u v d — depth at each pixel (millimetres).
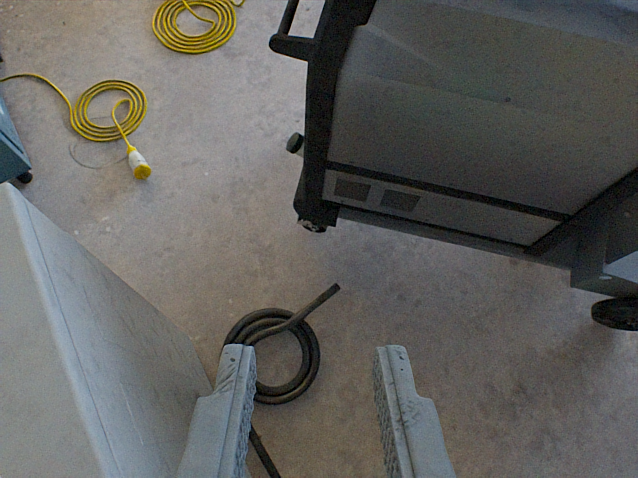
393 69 713
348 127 873
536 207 980
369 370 1202
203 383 1051
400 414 135
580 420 1175
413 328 1245
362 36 679
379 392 155
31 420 358
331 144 940
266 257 1302
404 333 1240
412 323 1250
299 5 1646
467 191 987
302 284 1278
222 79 1516
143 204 1346
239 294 1261
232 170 1396
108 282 635
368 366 1205
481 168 895
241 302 1253
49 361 375
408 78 720
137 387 528
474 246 1202
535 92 692
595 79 653
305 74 1536
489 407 1179
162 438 527
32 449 350
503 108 729
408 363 155
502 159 853
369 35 675
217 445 124
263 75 1528
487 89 706
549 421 1171
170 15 1597
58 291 430
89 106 1460
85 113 1442
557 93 685
